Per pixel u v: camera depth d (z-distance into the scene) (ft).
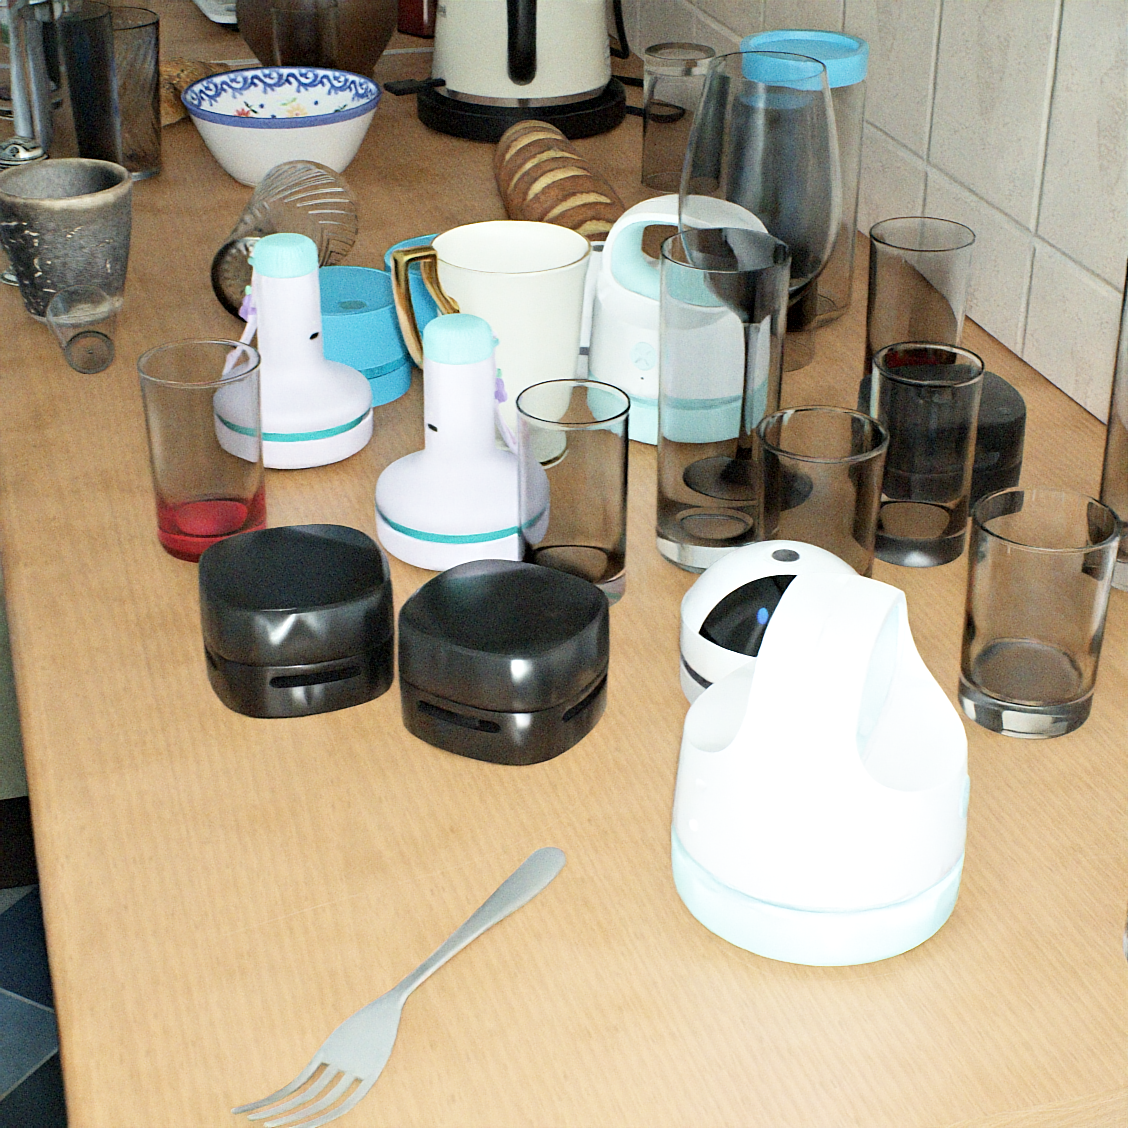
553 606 2.974
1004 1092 2.356
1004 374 4.187
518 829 2.799
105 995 2.496
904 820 2.441
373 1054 2.376
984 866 2.731
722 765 2.466
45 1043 6.904
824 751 2.393
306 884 2.690
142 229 4.938
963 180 4.392
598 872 2.715
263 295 3.682
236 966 2.544
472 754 2.937
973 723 3.038
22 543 3.523
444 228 4.956
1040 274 4.126
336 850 2.755
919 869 2.481
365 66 6.005
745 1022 2.458
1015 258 4.216
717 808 2.489
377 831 2.794
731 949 2.577
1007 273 4.256
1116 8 3.741
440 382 3.333
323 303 3.963
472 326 3.319
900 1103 2.339
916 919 2.515
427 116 5.661
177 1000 2.488
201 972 2.534
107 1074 2.375
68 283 4.297
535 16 5.274
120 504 3.654
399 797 2.864
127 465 3.794
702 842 2.527
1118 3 3.732
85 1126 2.310
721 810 2.484
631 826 2.806
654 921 2.626
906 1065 2.394
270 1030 2.442
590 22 5.549
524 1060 2.398
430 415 3.375
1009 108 4.163
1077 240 3.972
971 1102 2.341
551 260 3.774
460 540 3.374
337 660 3.013
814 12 5.029
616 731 3.014
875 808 2.420
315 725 3.025
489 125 5.533
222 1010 2.473
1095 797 2.872
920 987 2.516
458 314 3.365
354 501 3.669
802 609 2.470
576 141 5.583
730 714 2.601
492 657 2.855
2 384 4.119
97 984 2.514
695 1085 2.363
